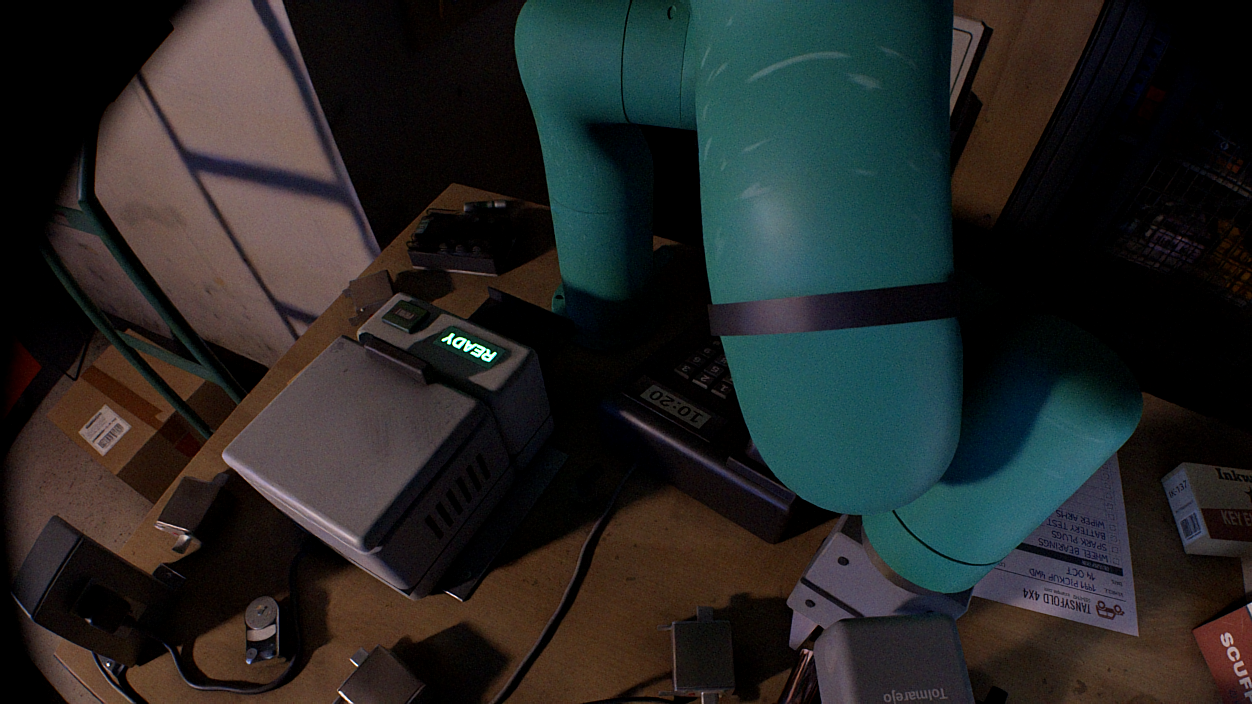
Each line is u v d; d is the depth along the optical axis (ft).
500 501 1.685
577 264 1.773
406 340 1.500
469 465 1.434
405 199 3.126
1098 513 1.743
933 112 0.480
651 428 1.571
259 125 2.599
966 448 0.800
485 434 1.441
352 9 2.300
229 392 2.833
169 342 5.689
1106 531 1.711
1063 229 5.214
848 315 0.525
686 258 2.271
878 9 0.471
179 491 1.562
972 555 0.894
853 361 0.566
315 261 3.413
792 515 1.544
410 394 1.378
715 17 0.545
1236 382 5.706
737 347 0.624
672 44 1.207
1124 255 4.783
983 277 5.767
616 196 1.564
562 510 1.688
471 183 3.625
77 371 5.754
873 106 0.474
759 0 0.501
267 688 1.375
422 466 1.280
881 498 0.679
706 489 1.617
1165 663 1.498
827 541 1.179
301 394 1.368
